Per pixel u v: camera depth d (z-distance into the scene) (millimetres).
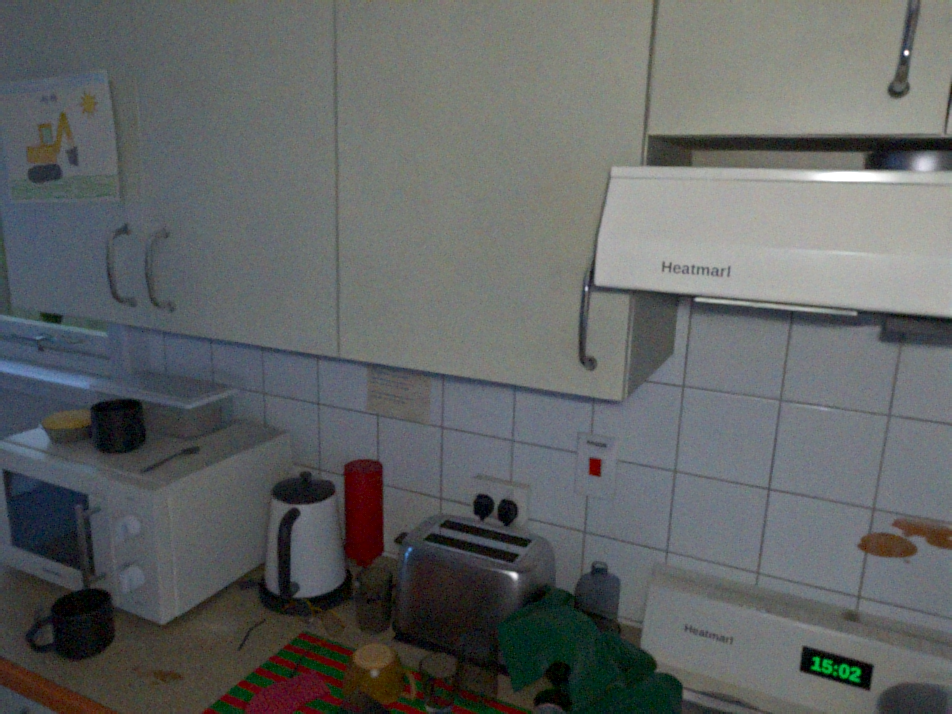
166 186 1221
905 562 1134
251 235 1161
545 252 952
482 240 988
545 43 900
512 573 1168
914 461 1101
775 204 668
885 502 1130
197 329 1253
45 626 1305
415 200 1021
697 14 819
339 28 1021
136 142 1232
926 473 1097
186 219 1216
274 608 1364
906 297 619
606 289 925
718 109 829
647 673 1158
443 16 951
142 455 1388
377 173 1039
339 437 1580
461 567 1196
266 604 1375
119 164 1259
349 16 1011
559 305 957
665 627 1245
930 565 1119
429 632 1243
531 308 975
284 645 1272
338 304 1119
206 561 1367
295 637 1294
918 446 1095
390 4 981
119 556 1308
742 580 1252
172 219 1229
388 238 1052
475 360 1027
